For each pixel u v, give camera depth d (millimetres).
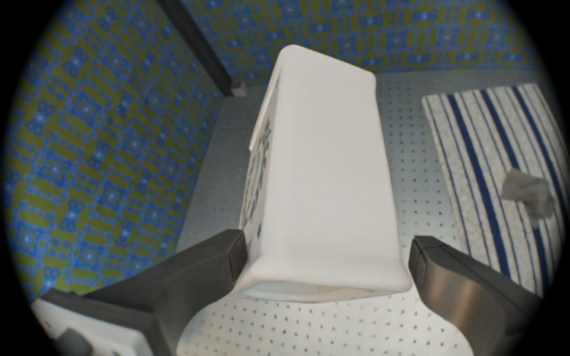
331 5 548
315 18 586
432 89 633
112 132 480
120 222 504
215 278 102
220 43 699
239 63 760
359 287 97
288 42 664
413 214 521
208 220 670
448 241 477
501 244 438
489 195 482
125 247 515
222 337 529
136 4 502
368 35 602
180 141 670
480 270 80
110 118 474
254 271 92
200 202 704
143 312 58
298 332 491
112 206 486
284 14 589
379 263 104
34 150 342
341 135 135
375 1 519
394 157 588
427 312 437
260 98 810
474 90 590
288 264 90
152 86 571
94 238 448
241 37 670
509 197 466
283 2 560
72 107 400
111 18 450
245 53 721
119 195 501
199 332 549
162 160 612
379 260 105
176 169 659
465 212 485
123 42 485
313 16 582
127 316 57
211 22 637
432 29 548
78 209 418
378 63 674
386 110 649
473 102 578
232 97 855
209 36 680
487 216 468
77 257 414
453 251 93
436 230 493
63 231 391
